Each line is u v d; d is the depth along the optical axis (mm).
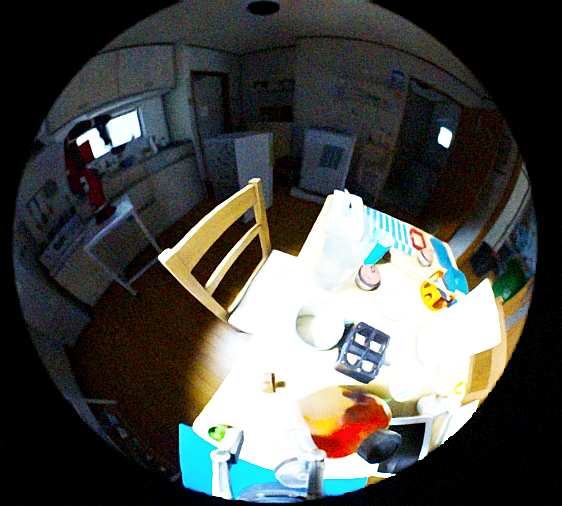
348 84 1085
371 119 1295
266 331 272
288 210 1740
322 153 1427
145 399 400
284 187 2149
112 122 664
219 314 483
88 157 356
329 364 221
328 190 1777
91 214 663
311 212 1724
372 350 210
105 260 863
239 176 1165
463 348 85
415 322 252
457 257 976
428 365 164
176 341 757
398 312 269
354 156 1777
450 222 996
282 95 1752
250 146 1076
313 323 277
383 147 1309
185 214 1704
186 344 756
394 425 73
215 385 599
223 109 1962
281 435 115
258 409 162
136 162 938
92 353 443
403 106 930
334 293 329
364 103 1185
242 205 487
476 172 507
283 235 1455
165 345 722
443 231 1111
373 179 1556
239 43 866
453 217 946
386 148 1271
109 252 909
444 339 139
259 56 1257
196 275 1129
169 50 414
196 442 121
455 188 898
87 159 357
